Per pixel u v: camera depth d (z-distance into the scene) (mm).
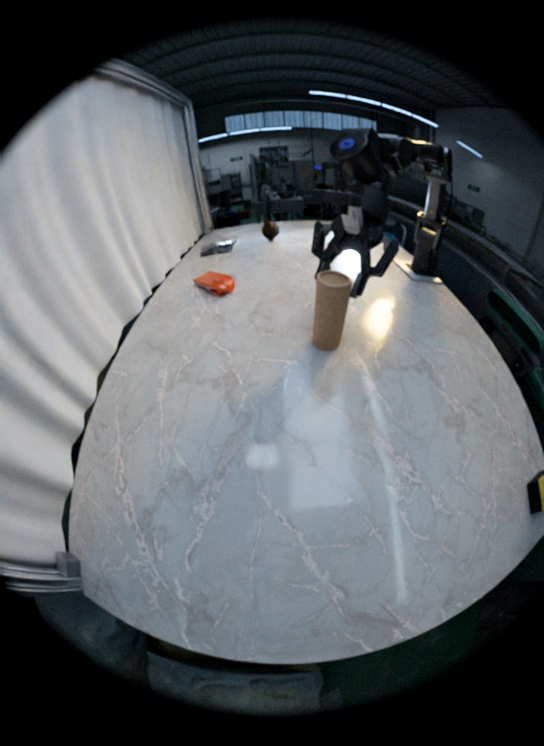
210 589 130
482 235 2575
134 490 208
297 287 479
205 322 418
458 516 151
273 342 366
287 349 353
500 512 124
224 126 4377
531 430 181
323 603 117
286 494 212
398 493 195
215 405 294
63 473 181
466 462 196
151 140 305
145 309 489
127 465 231
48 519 111
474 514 143
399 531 164
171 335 403
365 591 119
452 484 183
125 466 230
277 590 134
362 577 134
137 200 382
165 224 551
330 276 270
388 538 161
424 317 395
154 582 123
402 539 156
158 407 295
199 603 114
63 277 211
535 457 145
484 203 2601
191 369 340
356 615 97
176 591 121
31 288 146
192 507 201
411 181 2648
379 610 95
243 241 759
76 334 274
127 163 266
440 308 418
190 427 272
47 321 199
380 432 250
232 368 335
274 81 1936
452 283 1102
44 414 178
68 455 220
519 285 887
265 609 115
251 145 5424
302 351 348
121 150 206
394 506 186
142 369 348
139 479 219
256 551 168
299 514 196
